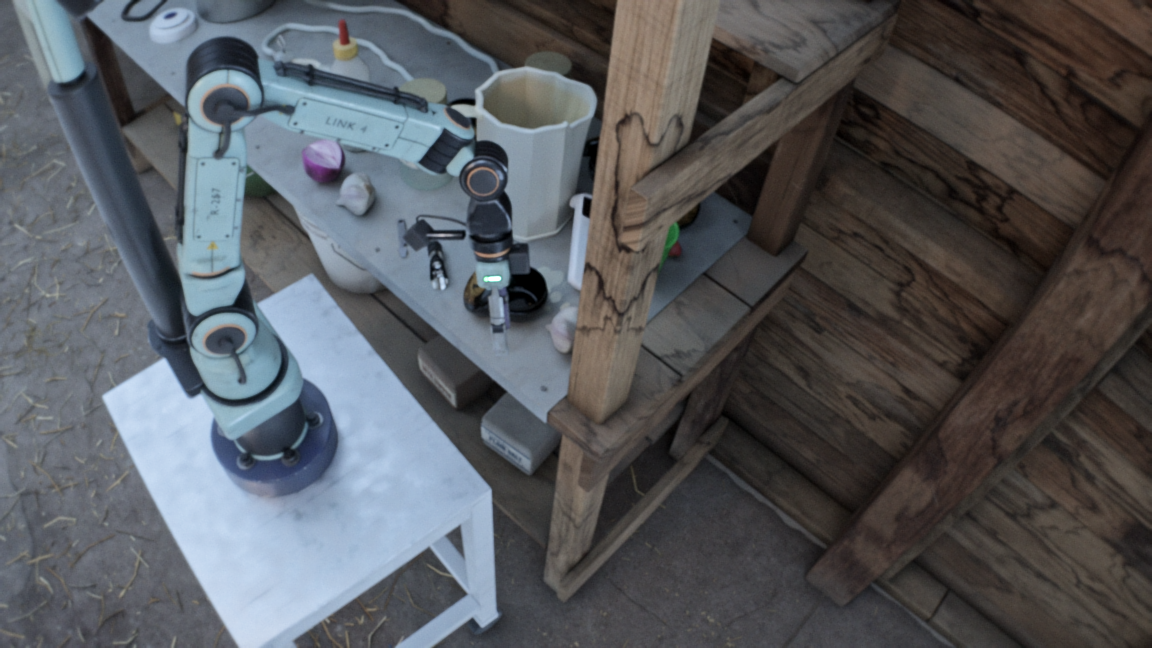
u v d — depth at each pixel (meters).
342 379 1.119
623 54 0.614
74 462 1.695
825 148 1.079
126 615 1.496
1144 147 0.684
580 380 0.989
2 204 2.187
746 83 1.266
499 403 1.546
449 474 1.043
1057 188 0.964
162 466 1.011
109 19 1.559
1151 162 0.677
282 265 1.844
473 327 1.105
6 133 2.400
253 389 0.867
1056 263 0.966
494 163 0.752
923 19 0.971
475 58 1.489
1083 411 1.127
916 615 1.620
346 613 1.561
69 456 1.703
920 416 1.412
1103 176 0.900
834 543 1.561
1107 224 0.759
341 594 0.938
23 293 1.981
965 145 1.038
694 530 1.731
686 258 1.210
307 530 0.979
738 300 1.171
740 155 0.759
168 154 2.061
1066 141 0.916
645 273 0.818
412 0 1.559
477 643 1.548
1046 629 1.456
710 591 1.647
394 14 1.575
